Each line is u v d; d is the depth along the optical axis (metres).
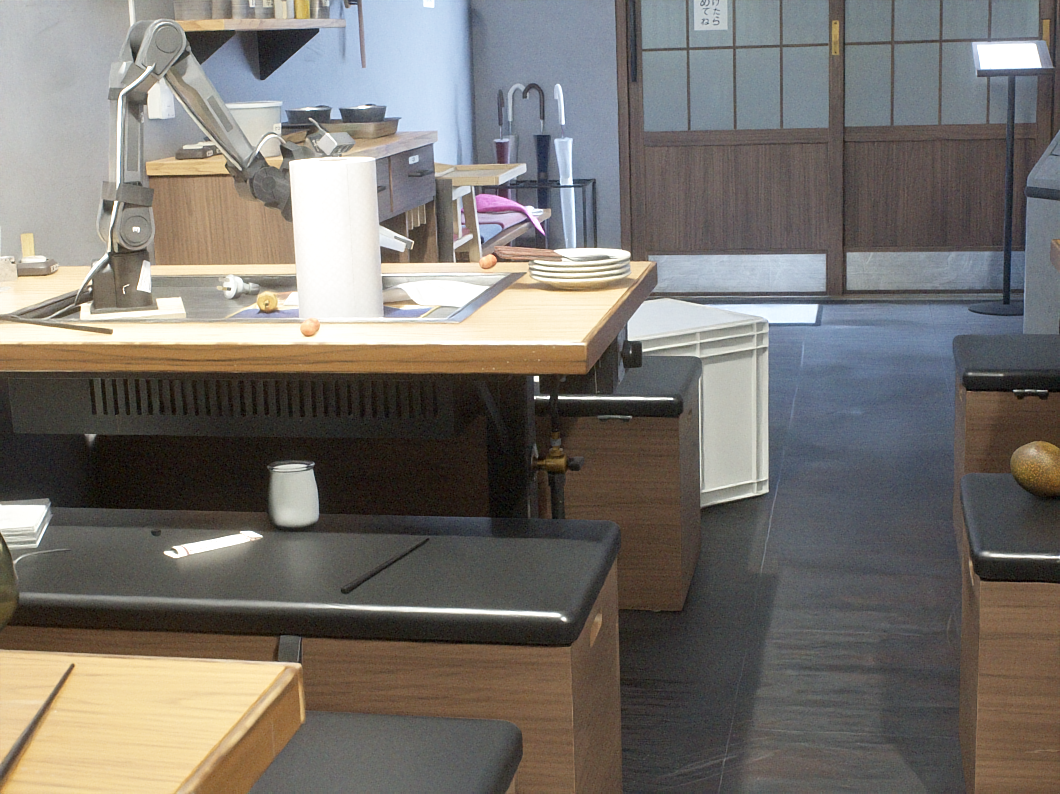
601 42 6.608
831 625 3.083
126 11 3.563
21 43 3.119
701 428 3.811
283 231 3.645
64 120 3.292
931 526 3.659
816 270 6.674
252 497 3.296
